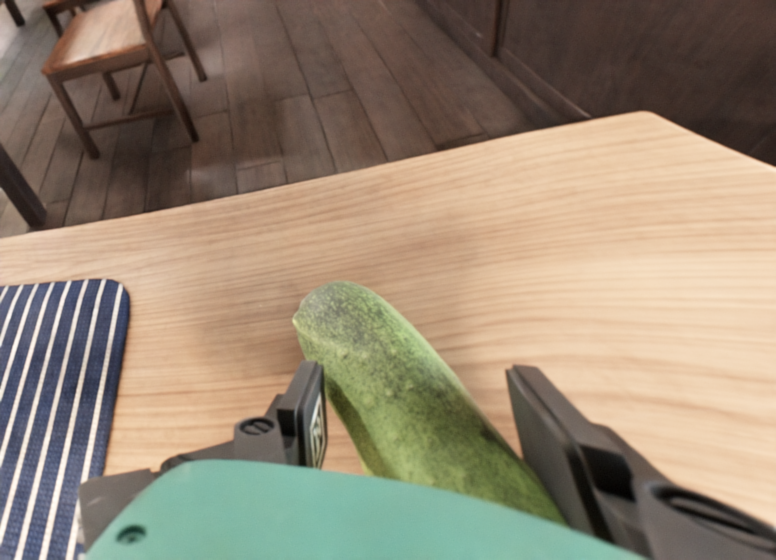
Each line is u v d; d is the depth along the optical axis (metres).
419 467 0.106
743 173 0.162
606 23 0.762
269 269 0.217
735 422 0.120
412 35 1.453
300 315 0.164
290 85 1.518
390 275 0.187
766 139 0.606
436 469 0.103
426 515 0.060
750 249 0.145
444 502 0.063
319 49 1.609
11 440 0.195
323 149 1.241
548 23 0.896
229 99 1.596
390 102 1.264
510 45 1.053
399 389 0.120
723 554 0.065
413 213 0.204
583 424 0.086
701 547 0.066
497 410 0.135
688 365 0.129
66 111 1.522
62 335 0.231
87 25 1.568
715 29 0.626
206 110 1.600
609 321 0.141
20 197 1.408
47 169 1.715
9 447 0.192
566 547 0.056
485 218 0.185
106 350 0.215
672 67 0.680
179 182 1.380
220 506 0.069
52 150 1.800
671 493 0.075
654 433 0.121
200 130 1.529
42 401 0.205
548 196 0.179
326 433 0.137
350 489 0.069
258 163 1.307
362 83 1.377
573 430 0.084
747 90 0.613
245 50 1.802
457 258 0.178
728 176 0.162
